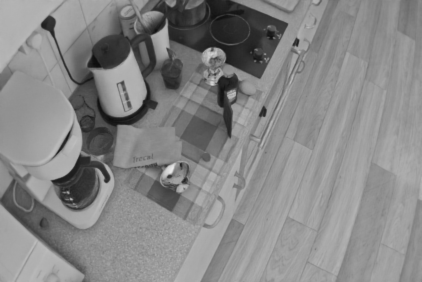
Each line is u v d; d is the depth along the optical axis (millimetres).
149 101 1062
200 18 1261
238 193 1623
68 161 704
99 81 943
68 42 1006
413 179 1967
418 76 2366
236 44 1220
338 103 2226
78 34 1036
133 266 874
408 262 1724
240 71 1169
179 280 1077
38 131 671
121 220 932
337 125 2147
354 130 2131
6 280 594
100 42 935
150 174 994
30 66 888
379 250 1769
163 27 1127
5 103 706
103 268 868
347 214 1875
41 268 631
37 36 785
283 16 1303
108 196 947
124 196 964
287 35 1253
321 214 1879
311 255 1773
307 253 1779
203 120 1078
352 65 2386
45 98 710
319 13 2160
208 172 998
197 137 1049
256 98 1117
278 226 1851
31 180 828
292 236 1824
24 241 636
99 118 1083
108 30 1179
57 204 904
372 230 1826
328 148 2070
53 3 502
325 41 2489
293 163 2024
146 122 1076
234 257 1775
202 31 1250
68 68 1057
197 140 1045
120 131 1008
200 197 964
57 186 806
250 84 1090
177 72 1091
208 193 968
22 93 718
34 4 463
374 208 1887
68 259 875
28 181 820
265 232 1837
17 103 705
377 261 1740
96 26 1106
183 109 1096
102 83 944
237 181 1418
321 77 2325
